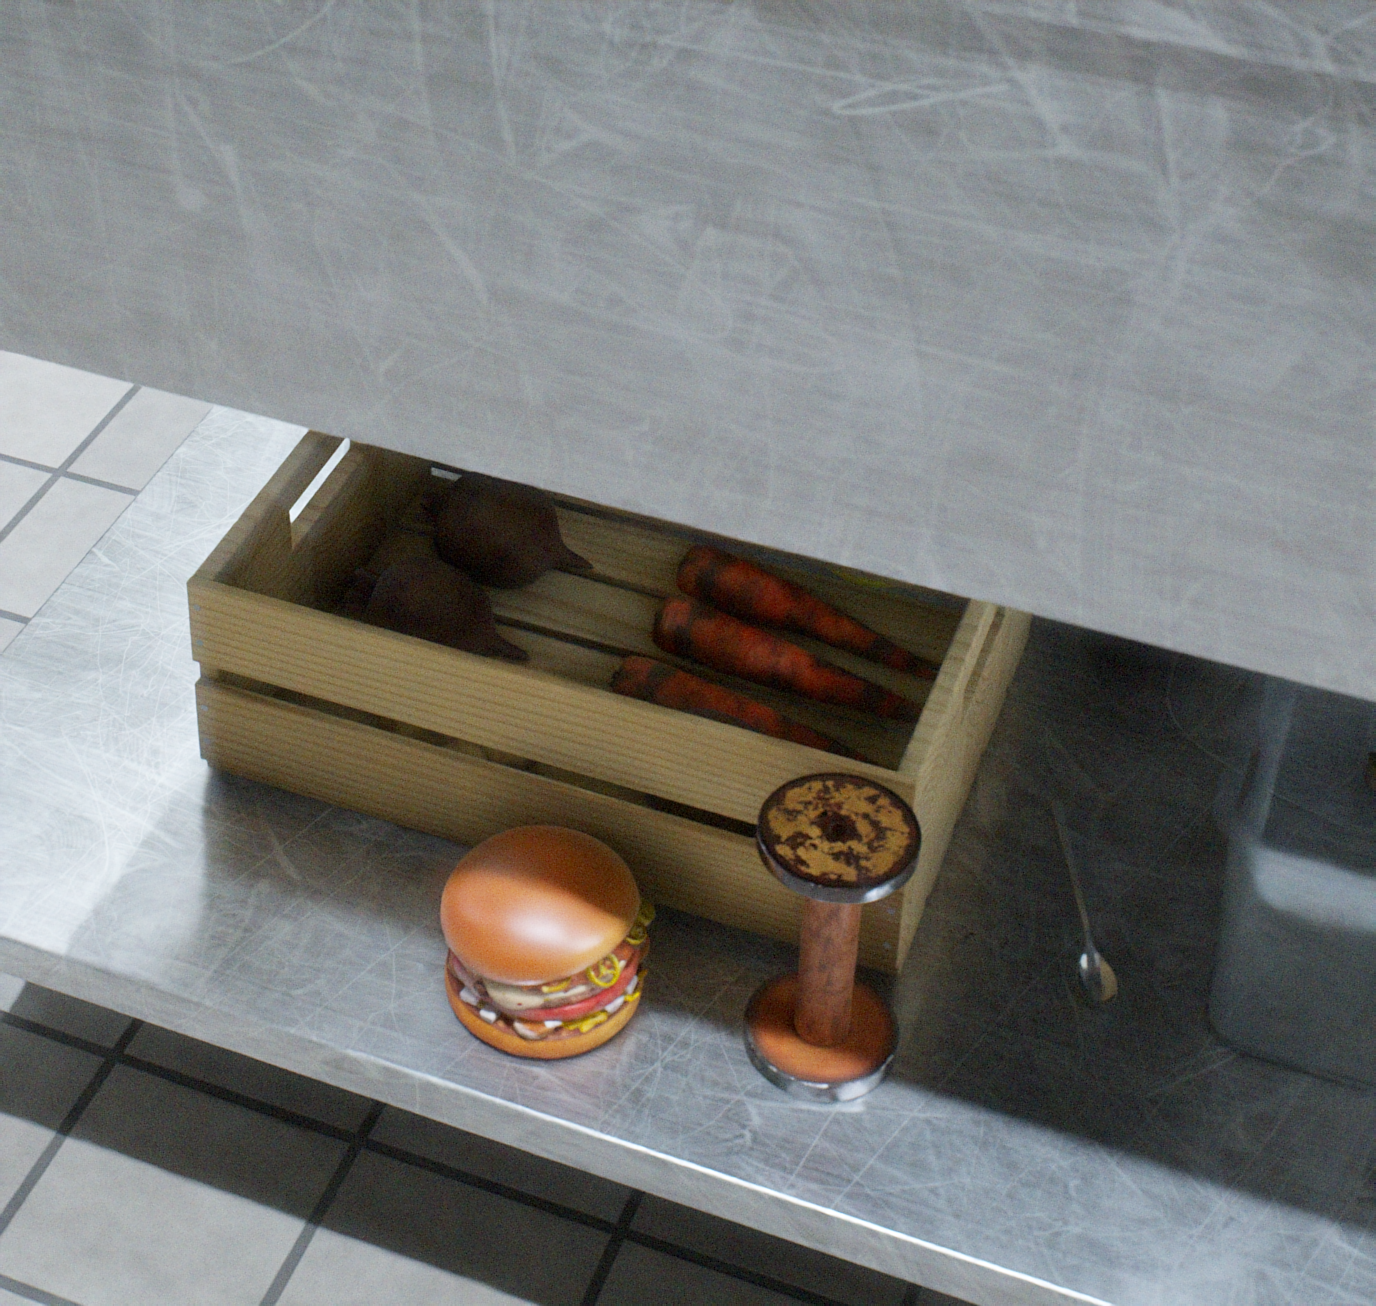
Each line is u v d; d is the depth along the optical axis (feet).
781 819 4.276
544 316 3.494
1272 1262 4.147
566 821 4.718
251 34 3.453
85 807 4.964
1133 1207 4.232
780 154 3.234
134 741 5.110
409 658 4.670
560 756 4.645
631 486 3.578
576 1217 4.991
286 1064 4.568
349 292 3.602
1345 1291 4.104
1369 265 3.007
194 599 4.807
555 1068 4.460
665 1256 4.920
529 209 3.419
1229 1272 4.132
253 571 4.969
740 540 5.526
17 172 3.727
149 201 3.660
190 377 3.792
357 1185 5.050
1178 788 5.006
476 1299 4.844
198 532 5.636
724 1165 4.298
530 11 3.271
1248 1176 4.281
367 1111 5.193
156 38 3.516
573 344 3.498
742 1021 4.543
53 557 6.591
